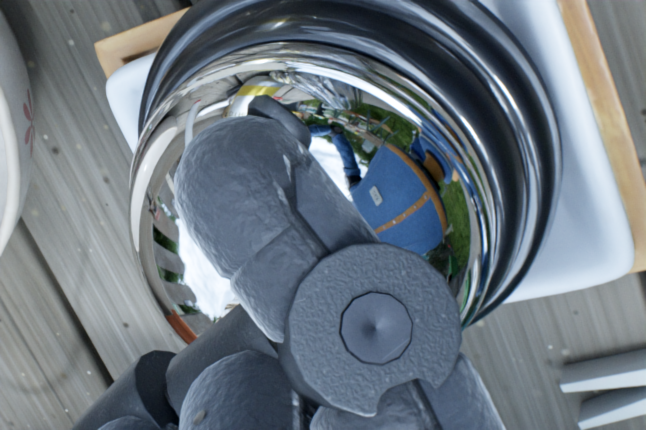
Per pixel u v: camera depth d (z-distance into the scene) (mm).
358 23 207
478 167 203
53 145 353
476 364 324
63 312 393
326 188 116
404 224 189
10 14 334
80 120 343
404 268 110
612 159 235
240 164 115
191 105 208
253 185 114
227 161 115
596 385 297
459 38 208
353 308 109
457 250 195
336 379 108
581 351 306
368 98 195
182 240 202
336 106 194
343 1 213
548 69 222
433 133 195
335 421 110
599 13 256
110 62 282
